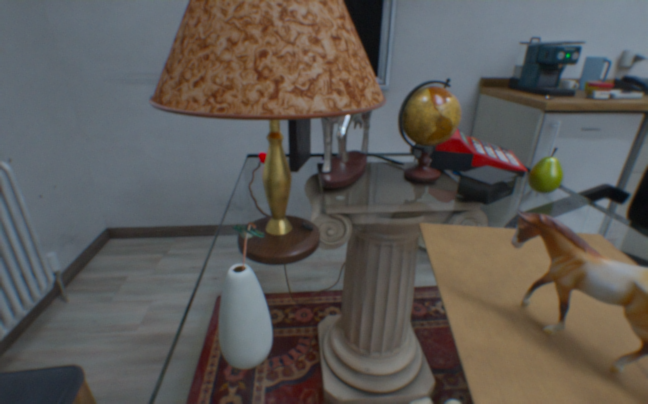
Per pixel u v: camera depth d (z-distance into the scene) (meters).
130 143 1.860
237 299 0.355
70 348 1.335
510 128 1.640
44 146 1.554
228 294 0.357
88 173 1.882
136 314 1.507
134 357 1.303
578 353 0.416
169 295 1.623
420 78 1.859
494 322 0.460
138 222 2.054
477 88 1.910
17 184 1.238
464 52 1.825
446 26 1.764
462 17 1.753
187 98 0.395
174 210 2.044
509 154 1.078
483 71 1.875
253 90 0.379
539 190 0.867
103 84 1.729
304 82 0.390
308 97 0.390
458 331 0.444
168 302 1.580
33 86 1.495
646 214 1.039
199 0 0.409
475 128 1.955
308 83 0.391
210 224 2.103
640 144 1.554
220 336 0.379
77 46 1.650
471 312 0.476
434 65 1.838
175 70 0.415
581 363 0.403
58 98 1.653
